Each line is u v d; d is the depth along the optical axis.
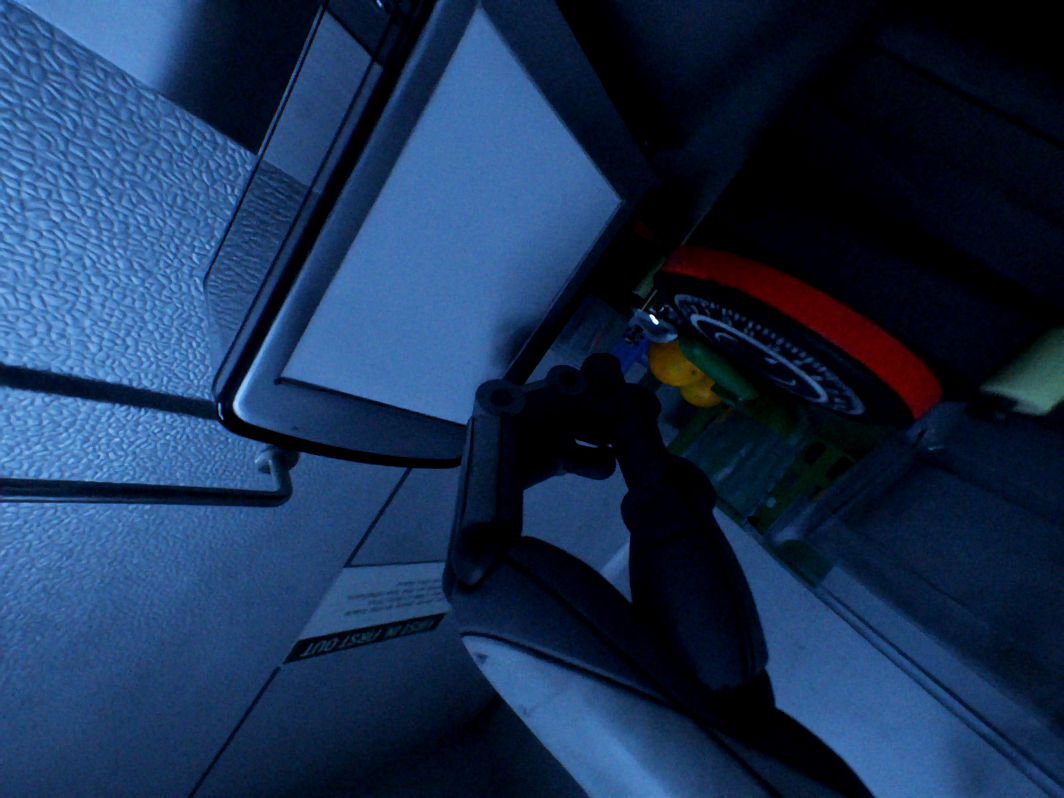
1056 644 0.252
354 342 0.122
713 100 0.108
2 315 0.278
